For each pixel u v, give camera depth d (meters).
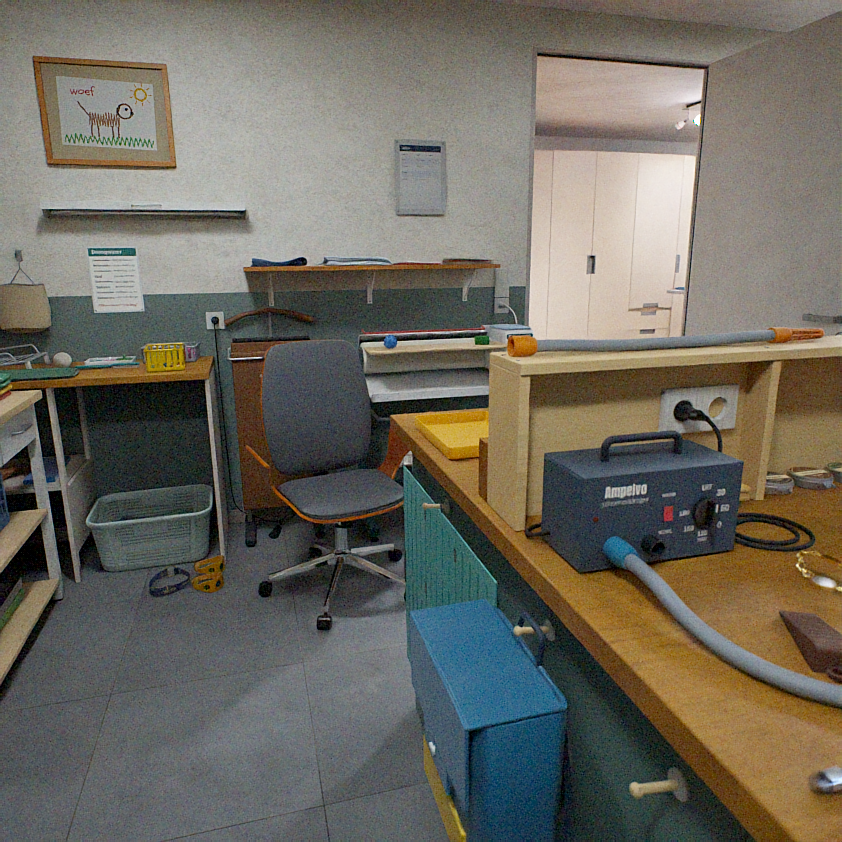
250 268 2.789
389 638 2.265
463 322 3.367
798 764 0.535
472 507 1.131
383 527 3.210
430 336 3.149
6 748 1.765
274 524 3.260
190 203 2.791
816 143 2.816
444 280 3.287
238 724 1.850
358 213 3.097
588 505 0.834
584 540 0.845
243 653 2.186
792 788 0.511
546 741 0.812
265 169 2.941
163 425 3.087
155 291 2.939
